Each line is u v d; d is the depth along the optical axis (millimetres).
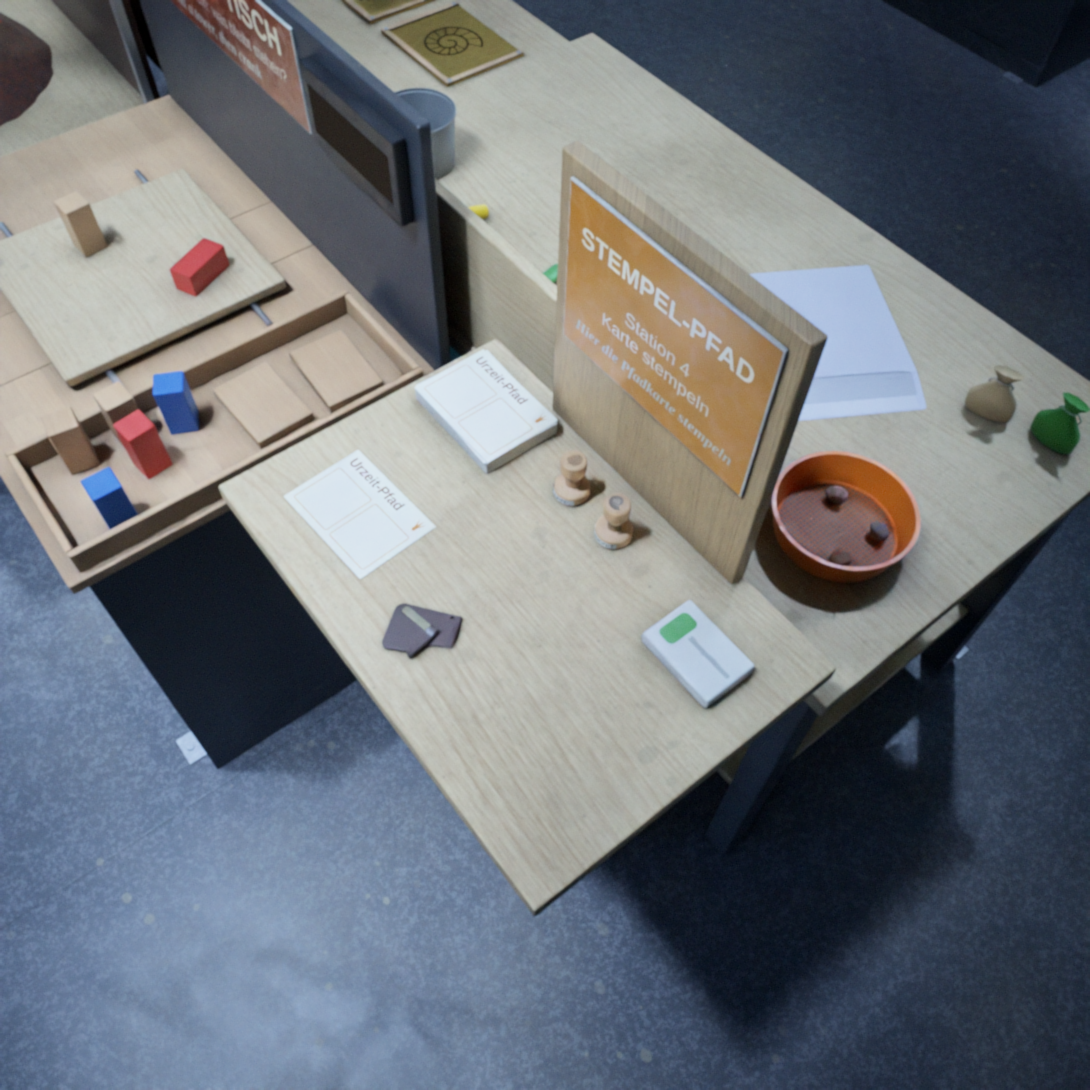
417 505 1132
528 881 902
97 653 1995
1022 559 1675
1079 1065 1629
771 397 849
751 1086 1599
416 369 1445
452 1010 1649
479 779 954
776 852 1809
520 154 1751
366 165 1259
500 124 1799
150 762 1872
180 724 1915
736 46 3295
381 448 1177
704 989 1677
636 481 1135
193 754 1877
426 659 1024
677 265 859
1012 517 1338
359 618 1048
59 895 1733
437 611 1050
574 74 1894
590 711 996
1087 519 2249
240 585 1518
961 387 1469
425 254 1305
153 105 1852
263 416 1419
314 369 1472
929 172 2945
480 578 1080
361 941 1705
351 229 1471
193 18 1535
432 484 1149
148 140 1793
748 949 1715
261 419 1416
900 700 1985
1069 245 2777
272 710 1843
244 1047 1610
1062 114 3129
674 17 3385
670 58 3245
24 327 1526
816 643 1223
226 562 1458
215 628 1553
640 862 1793
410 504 1131
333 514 1120
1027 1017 1667
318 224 1574
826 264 1612
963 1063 1626
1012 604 2118
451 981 1673
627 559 1099
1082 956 1724
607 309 987
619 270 934
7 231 1630
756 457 919
